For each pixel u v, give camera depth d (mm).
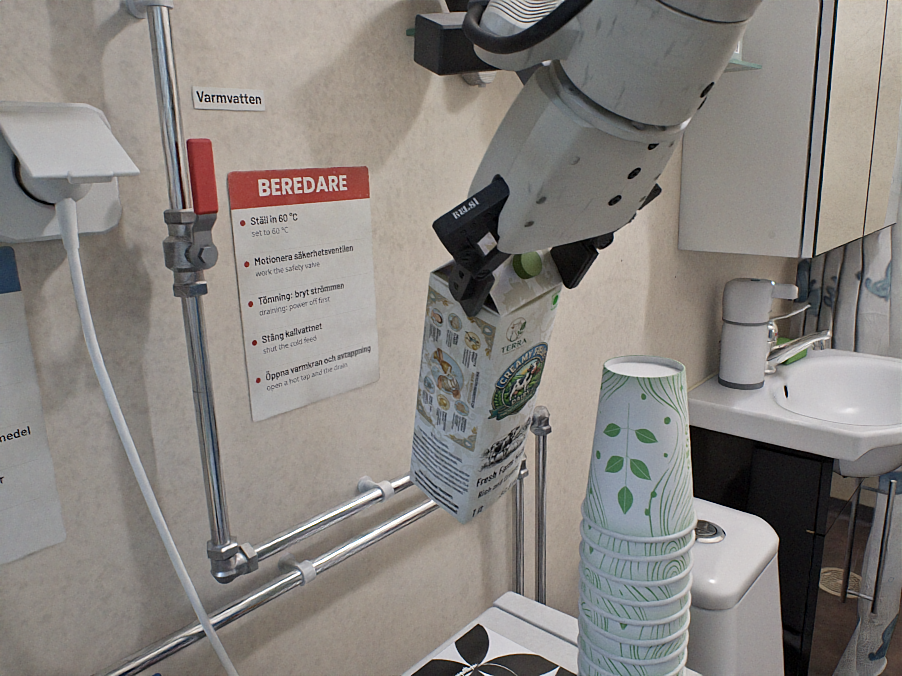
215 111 538
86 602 517
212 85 533
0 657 476
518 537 886
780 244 1078
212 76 532
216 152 544
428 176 721
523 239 390
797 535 1202
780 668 1056
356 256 664
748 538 994
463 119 748
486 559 898
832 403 1464
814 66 999
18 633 483
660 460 454
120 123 487
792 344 1352
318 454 664
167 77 472
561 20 248
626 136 330
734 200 1110
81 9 457
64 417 487
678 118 327
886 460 1162
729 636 903
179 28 508
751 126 1070
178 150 485
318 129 612
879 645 1766
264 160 576
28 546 480
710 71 307
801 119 1022
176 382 546
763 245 1095
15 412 462
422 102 700
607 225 422
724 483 1273
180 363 547
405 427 749
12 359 456
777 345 1383
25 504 475
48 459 482
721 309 1382
